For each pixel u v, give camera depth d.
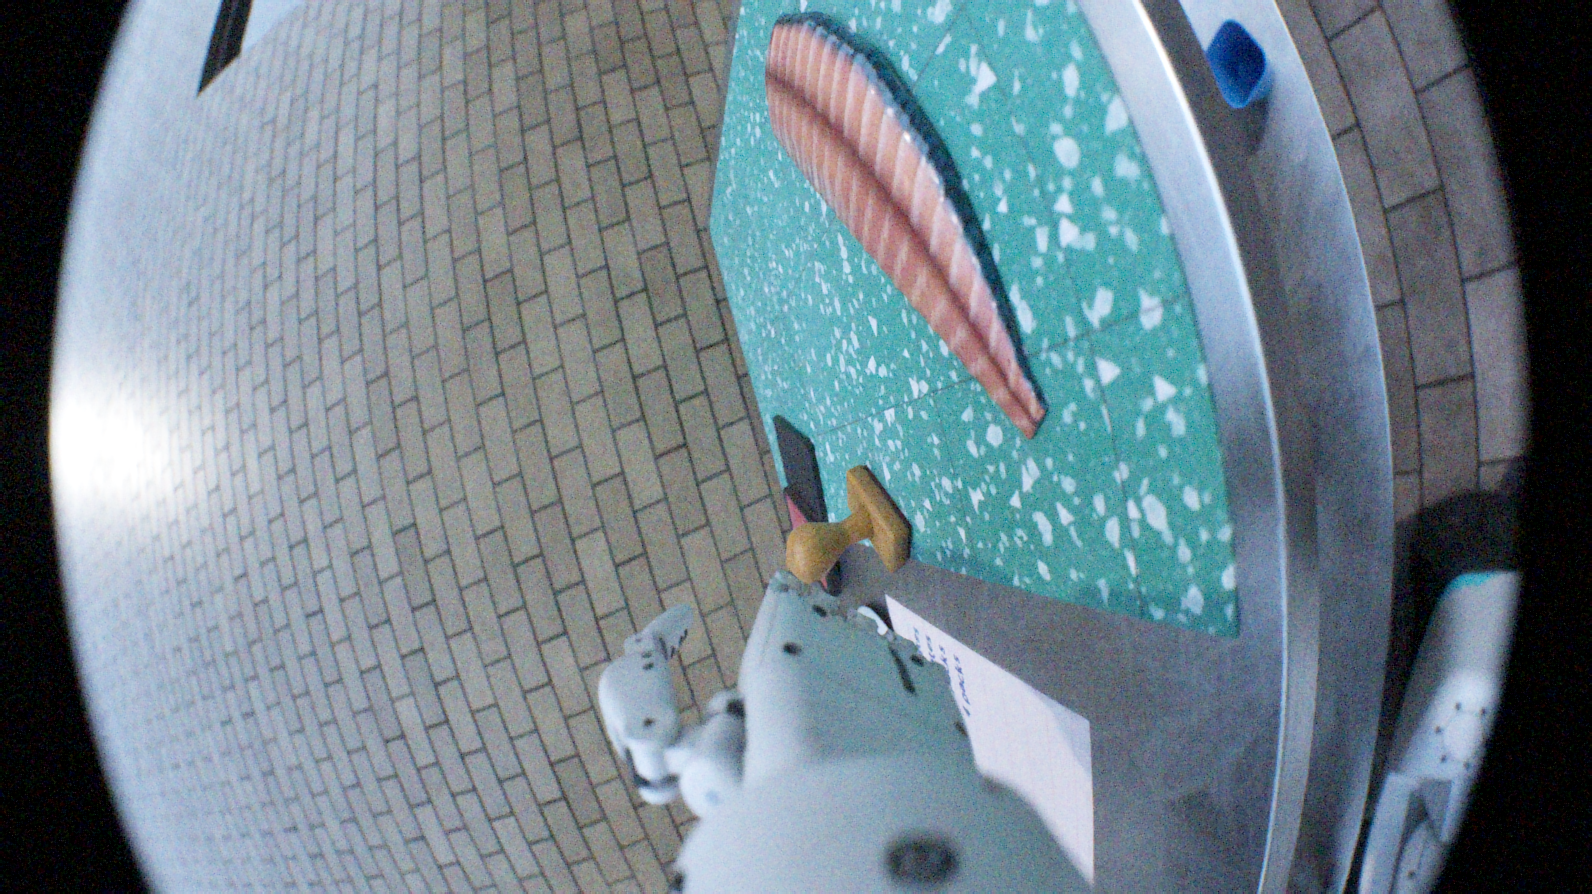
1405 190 0.198
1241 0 0.262
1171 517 0.105
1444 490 0.191
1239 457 0.082
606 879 0.554
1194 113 0.073
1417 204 0.185
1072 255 0.120
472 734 0.531
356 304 0.535
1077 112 0.102
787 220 0.338
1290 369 0.077
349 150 0.539
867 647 0.144
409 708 0.506
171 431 0.375
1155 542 0.112
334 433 0.511
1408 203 0.199
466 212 0.596
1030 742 0.200
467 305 0.589
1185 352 0.091
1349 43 0.212
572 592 0.595
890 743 0.099
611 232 0.653
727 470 0.665
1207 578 0.094
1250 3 0.254
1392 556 0.215
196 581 0.377
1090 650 0.151
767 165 0.345
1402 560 0.261
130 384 0.320
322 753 0.442
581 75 0.660
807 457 0.429
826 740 0.092
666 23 0.705
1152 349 0.101
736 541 0.659
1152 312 0.098
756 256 0.443
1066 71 0.100
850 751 0.092
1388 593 0.218
